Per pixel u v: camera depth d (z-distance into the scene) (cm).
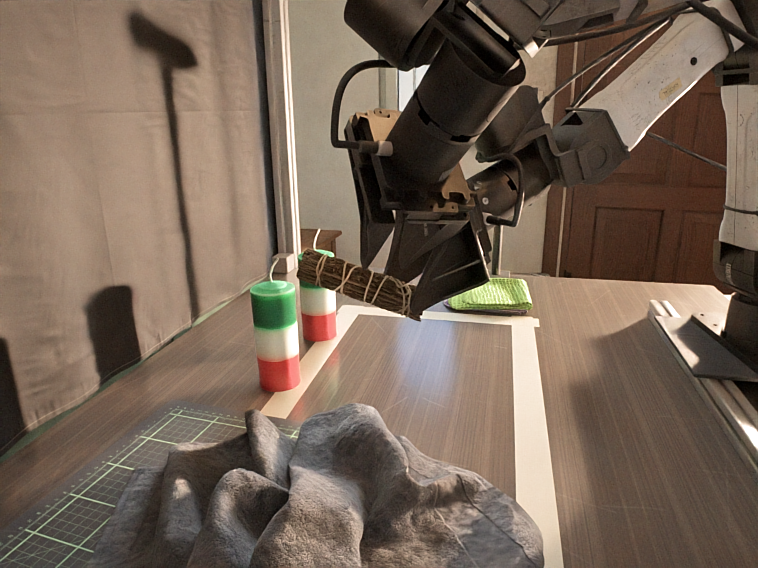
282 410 63.4
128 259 72.5
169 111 80.3
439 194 41.3
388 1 33.1
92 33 63.0
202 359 76.8
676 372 71.1
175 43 80.4
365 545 42.4
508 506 45.6
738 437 54.3
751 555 40.9
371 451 49.7
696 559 40.8
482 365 74.2
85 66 62.6
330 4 252.6
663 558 41.1
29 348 58.1
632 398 64.9
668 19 57.6
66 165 61.5
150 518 45.1
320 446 53.0
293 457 51.2
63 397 62.7
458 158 39.2
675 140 232.0
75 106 62.1
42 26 56.5
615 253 253.5
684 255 246.1
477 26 32.9
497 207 52.4
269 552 35.5
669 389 66.8
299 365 74.8
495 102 34.0
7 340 55.5
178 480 45.3
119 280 71.2
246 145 104.3
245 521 40.8
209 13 87.6
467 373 72.0
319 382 70.0
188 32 83.0
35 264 57.7
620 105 53.1
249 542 38.3
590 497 48.2
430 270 49.0
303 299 81.2
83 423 60.7
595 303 97.3
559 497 48.3
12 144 53.8
